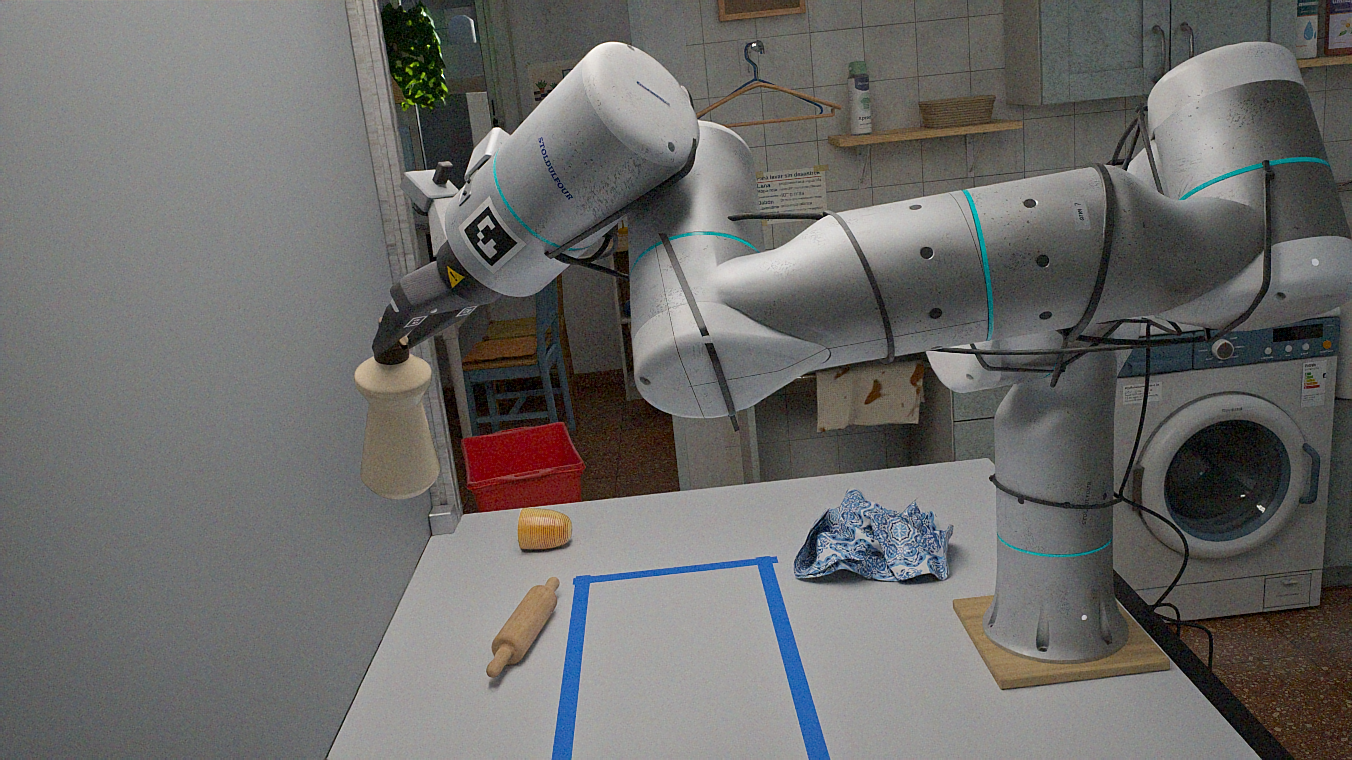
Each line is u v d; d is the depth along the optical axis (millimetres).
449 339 4529
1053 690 1121
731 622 1337
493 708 1201
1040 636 1160
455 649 1341
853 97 2915
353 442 1359
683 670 1239
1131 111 3059
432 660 1320
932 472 1748
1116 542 2790
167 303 890
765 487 1762
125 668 762
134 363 824
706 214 737
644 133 691
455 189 871
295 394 1170
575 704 1192
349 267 1422
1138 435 1123
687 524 1648
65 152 755
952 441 2769
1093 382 1084
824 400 2777
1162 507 2718
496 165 759
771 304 691
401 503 1555
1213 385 2680
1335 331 2643
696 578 1466
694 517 1671
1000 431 1143
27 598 657
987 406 2724
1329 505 2841
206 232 982
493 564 1578
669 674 1234
